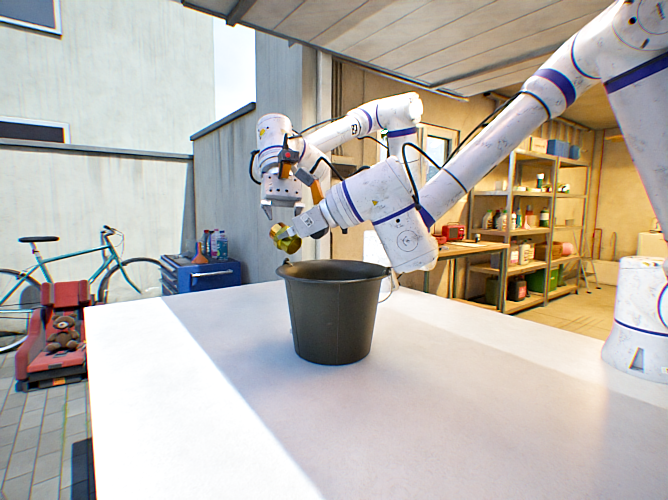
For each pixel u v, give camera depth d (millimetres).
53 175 3191
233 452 581
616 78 652
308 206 2070
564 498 498
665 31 585
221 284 2633
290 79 2061
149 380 810
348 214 712
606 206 5740
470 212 3819
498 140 786
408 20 1616
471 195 3797
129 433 625
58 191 3224
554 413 701
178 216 3867
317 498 493
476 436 629
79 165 3297
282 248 779
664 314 779
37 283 2892
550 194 3984
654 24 586
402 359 934
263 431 635
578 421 676
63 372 2258
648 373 837
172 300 1457
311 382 810
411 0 1456
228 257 2881
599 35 646
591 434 638
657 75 612
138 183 3603
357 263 1095
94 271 3452
